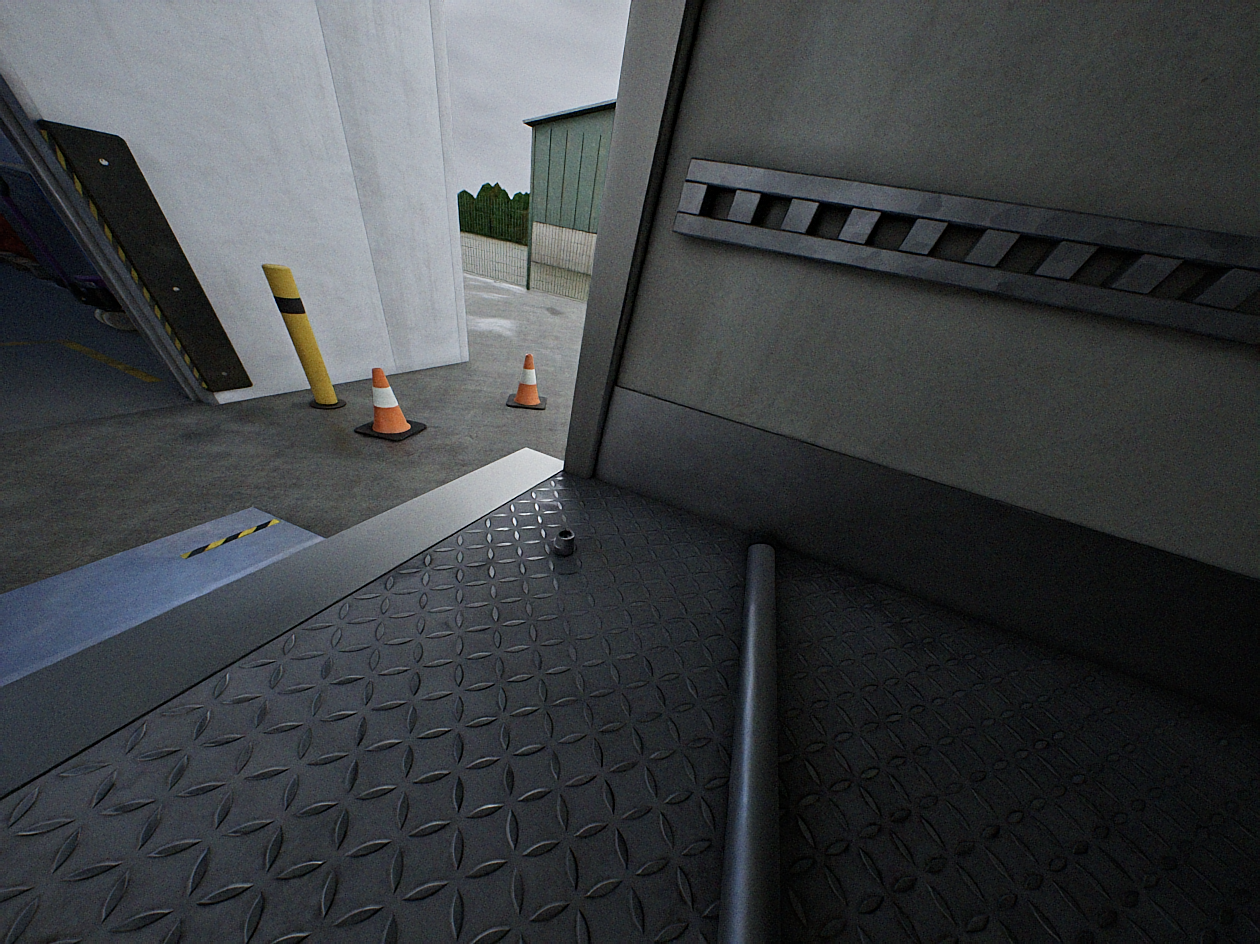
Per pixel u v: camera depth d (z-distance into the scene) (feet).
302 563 1.620
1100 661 1.911
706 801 1.156
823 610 1.916
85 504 5.142
